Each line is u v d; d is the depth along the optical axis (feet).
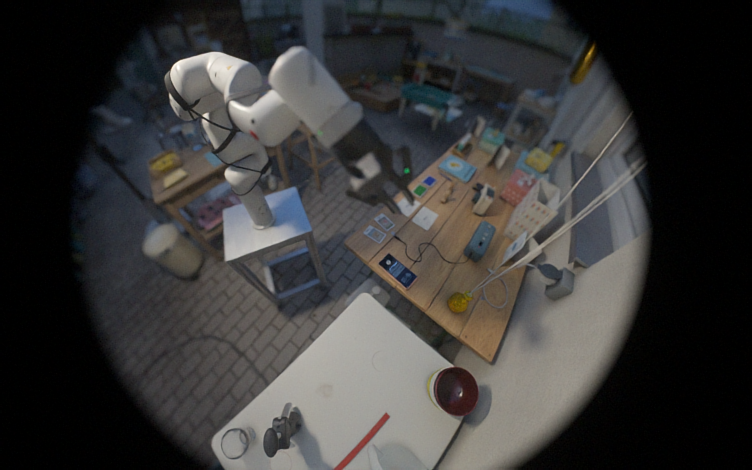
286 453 1.291
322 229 5.814
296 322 4.176
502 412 1.229
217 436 1.300
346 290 4.702
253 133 0.954
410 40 14.500
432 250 2.612
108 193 6.540
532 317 1.771
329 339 1.955
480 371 1.962
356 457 1.307
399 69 16.248
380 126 10.080
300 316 4.265
